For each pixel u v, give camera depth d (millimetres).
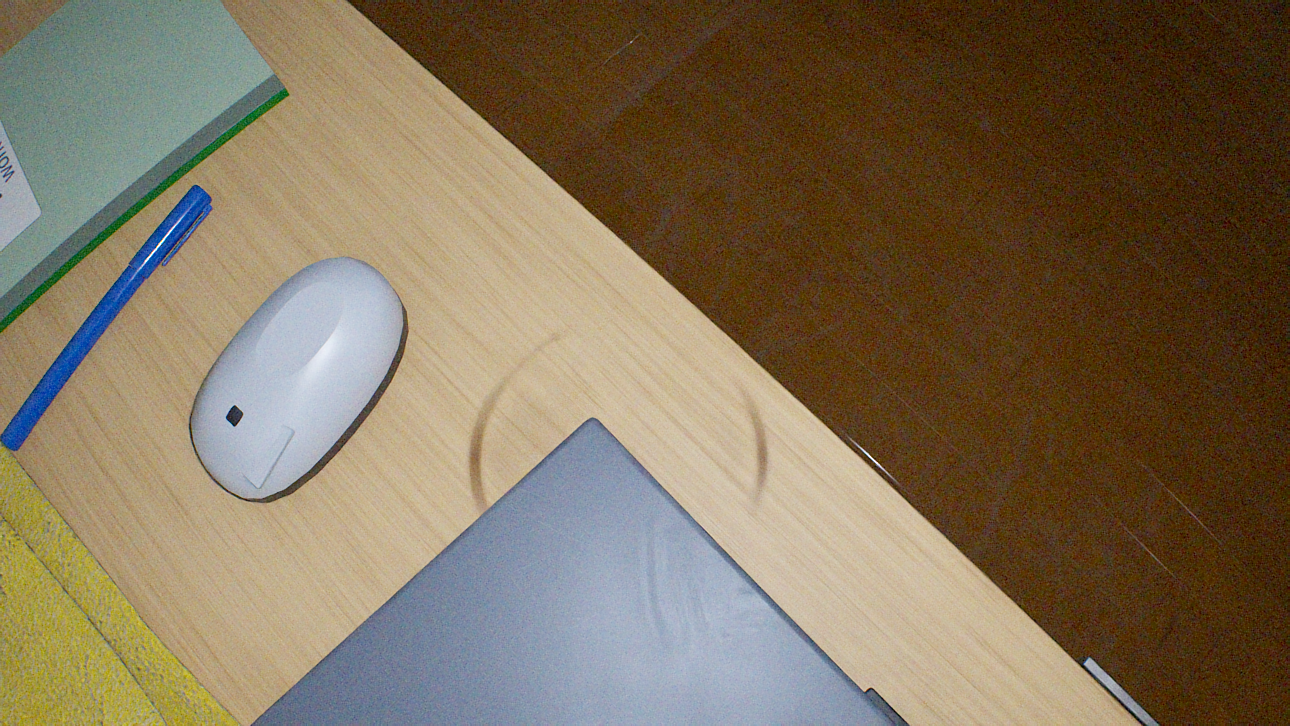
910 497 1065
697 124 1211
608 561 321
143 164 393
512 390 363
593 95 1229
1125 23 1250
